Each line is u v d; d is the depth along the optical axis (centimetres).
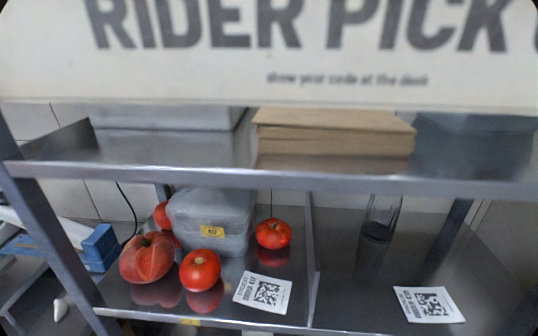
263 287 49.3
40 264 62.1
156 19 22.8
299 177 27.3
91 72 25.8
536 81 22.3
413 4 20.5
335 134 30.7
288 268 53.5
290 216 68.6
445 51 22.0
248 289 48.9
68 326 53.6
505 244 62.3
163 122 39.0
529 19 19.9
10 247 67.3
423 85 23.6
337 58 23.1
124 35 23.7
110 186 76.9
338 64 23.3
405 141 30.4
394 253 56.9
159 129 39.5
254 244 59.6
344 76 23.8
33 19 23.6
